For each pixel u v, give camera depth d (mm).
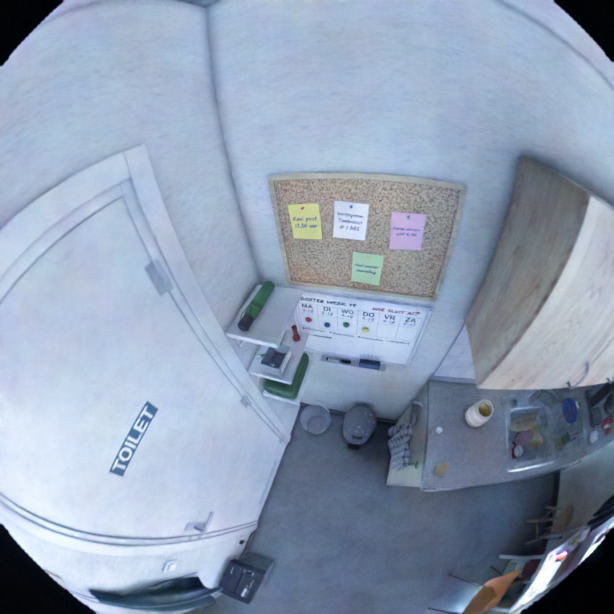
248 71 433
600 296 229
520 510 713
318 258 824
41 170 150
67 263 256
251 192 723
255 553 950
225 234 724
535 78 173
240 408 942
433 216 591
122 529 239
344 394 1576
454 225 580
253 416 1075
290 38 343
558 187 243
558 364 404
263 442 1228
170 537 403
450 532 868
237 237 794
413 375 1177
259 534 1095
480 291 685
